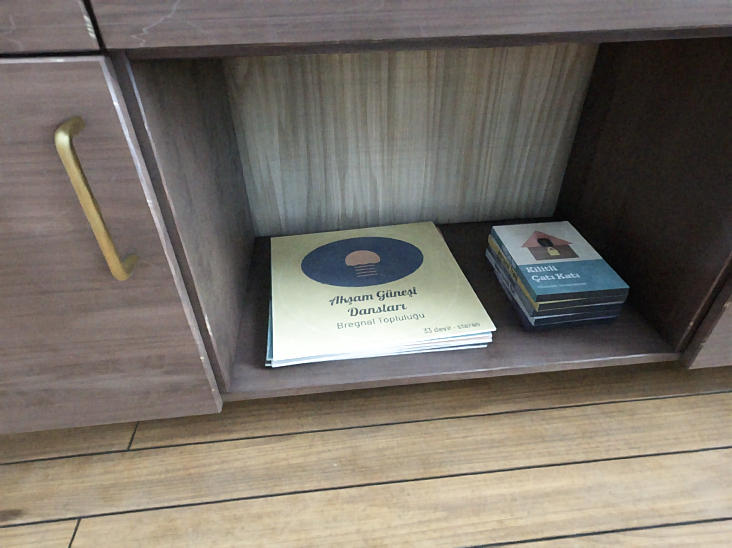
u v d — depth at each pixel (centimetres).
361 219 90.5
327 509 62.9
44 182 38.3
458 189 88.7
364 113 78.1
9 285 43.9
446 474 66.7
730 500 63.2
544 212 94.0
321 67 73.0
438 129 81.1
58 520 62.7
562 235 75.6
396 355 64.1
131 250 43.0
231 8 32.3
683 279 61.2
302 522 61.5
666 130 62.3
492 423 73.4
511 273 71.6
